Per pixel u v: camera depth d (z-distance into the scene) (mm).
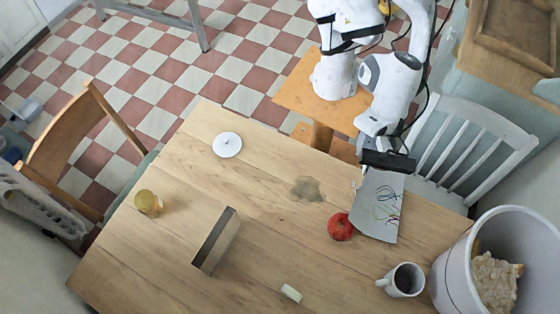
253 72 2160
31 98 2054
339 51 994
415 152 1531
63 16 2552
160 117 1993
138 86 2125
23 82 2198
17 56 2295
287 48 2268
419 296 785
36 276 763
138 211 912
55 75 2213
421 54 742
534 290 643
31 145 1910
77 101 976
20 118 1935
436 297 742
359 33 865
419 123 1058
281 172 966
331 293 798
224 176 962
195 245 863
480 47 1048
